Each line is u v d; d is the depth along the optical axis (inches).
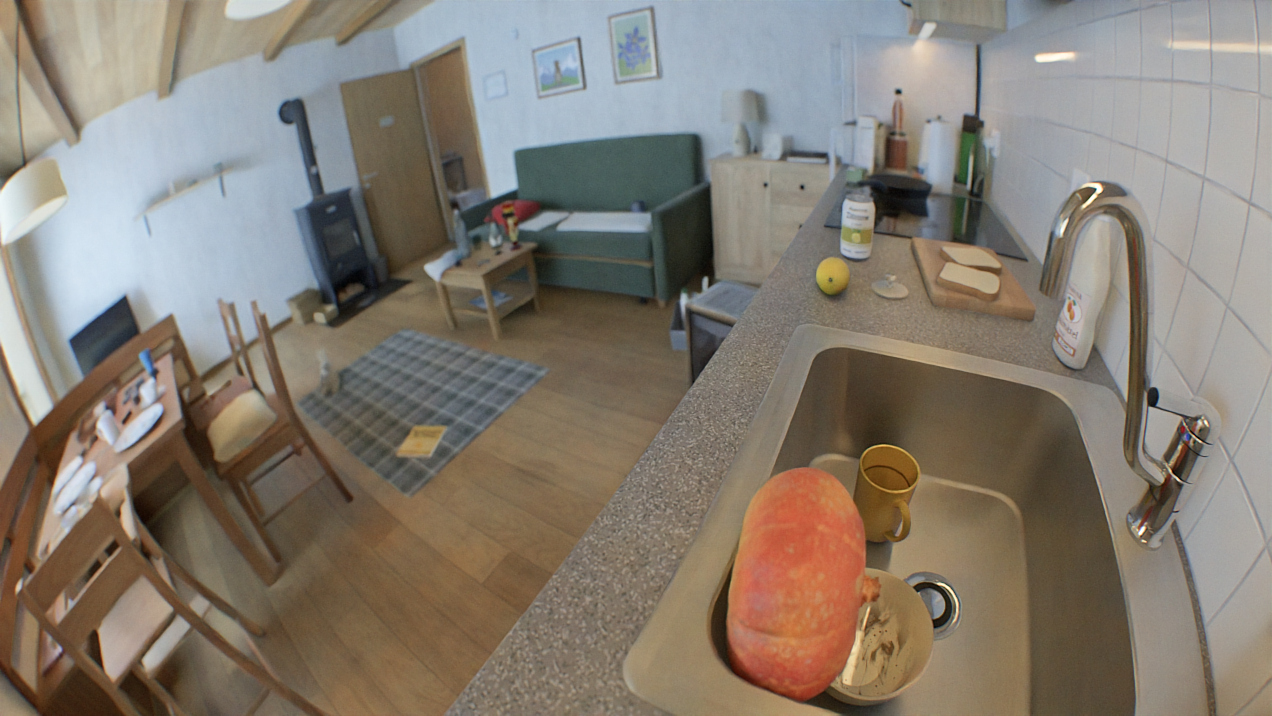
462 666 43.55
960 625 15.31
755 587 10.42
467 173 274.09
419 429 81.32
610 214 122.88
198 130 97.35
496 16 133.82
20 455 25.39
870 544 20.08
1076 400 15.87
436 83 250.41
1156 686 5.16
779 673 9.74
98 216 68.30
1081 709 7.80
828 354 22.94
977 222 39.17
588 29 121.95
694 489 16.04
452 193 282.19
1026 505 18.43
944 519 20.19
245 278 129.11
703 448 17.76
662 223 102.40
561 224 123.57
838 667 10.02
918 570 18.21
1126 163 14.59
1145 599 7.45
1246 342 5.63
